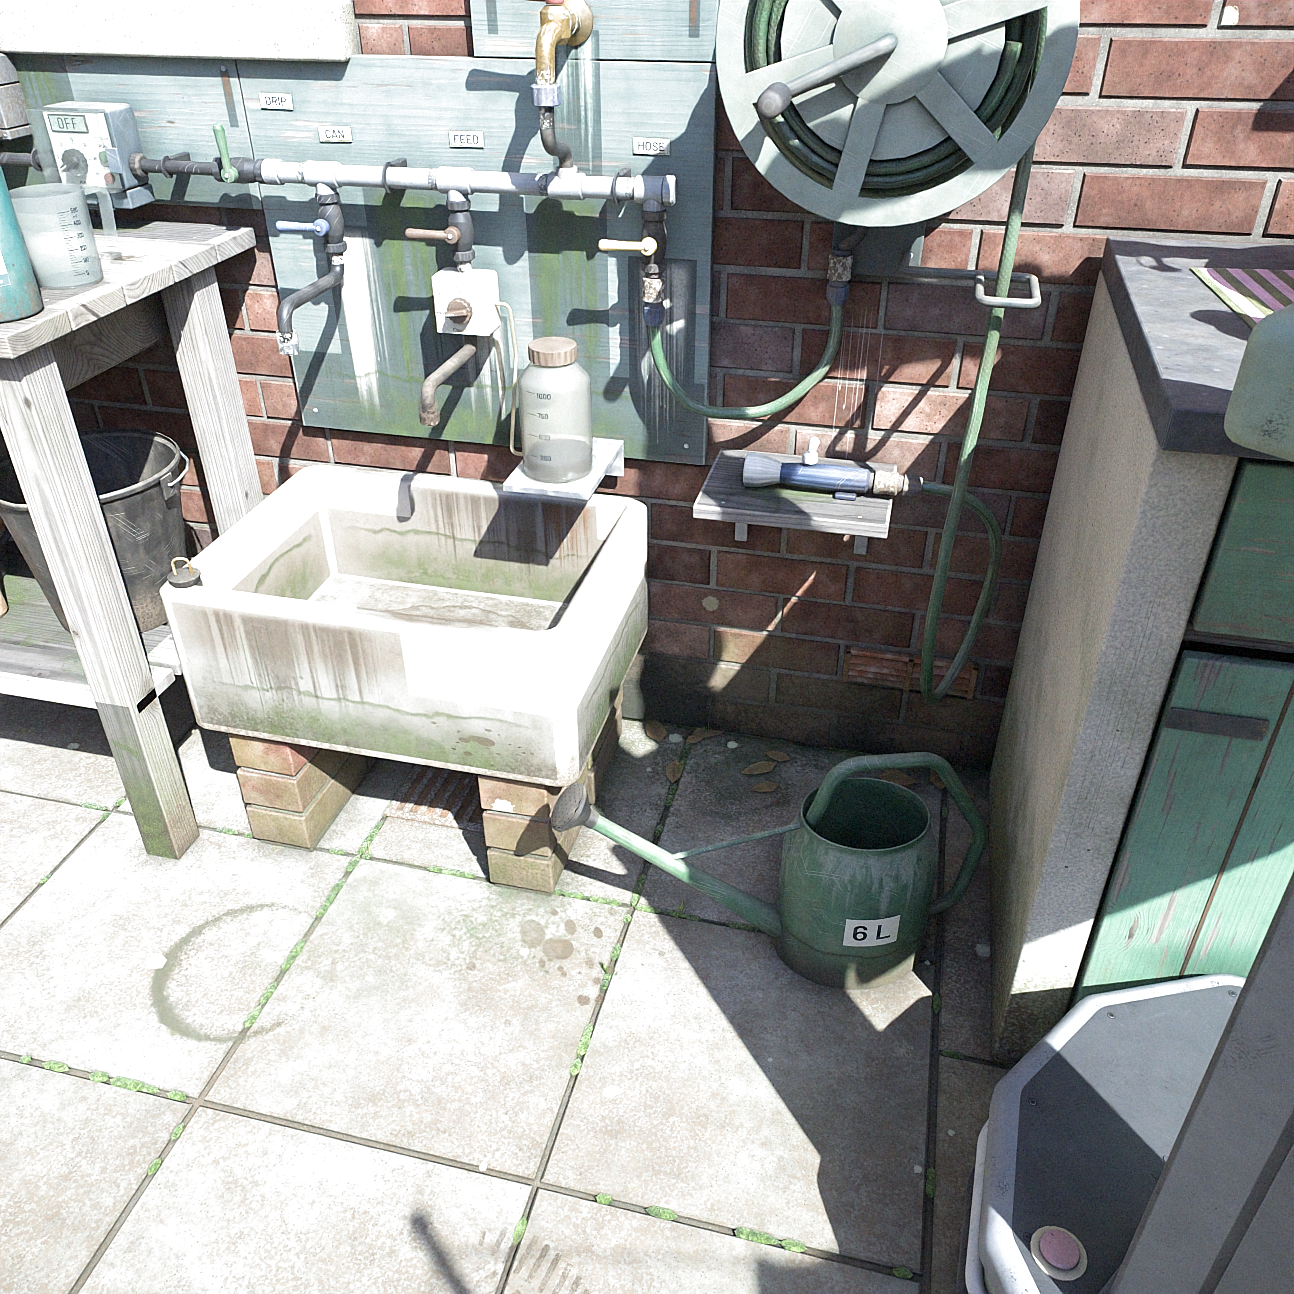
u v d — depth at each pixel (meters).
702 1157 1.342
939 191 1.256
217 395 1.706
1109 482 1.168
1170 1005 1.200
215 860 1.766
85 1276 1.238
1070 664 1.254
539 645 1.416
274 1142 1.362
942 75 1.200
